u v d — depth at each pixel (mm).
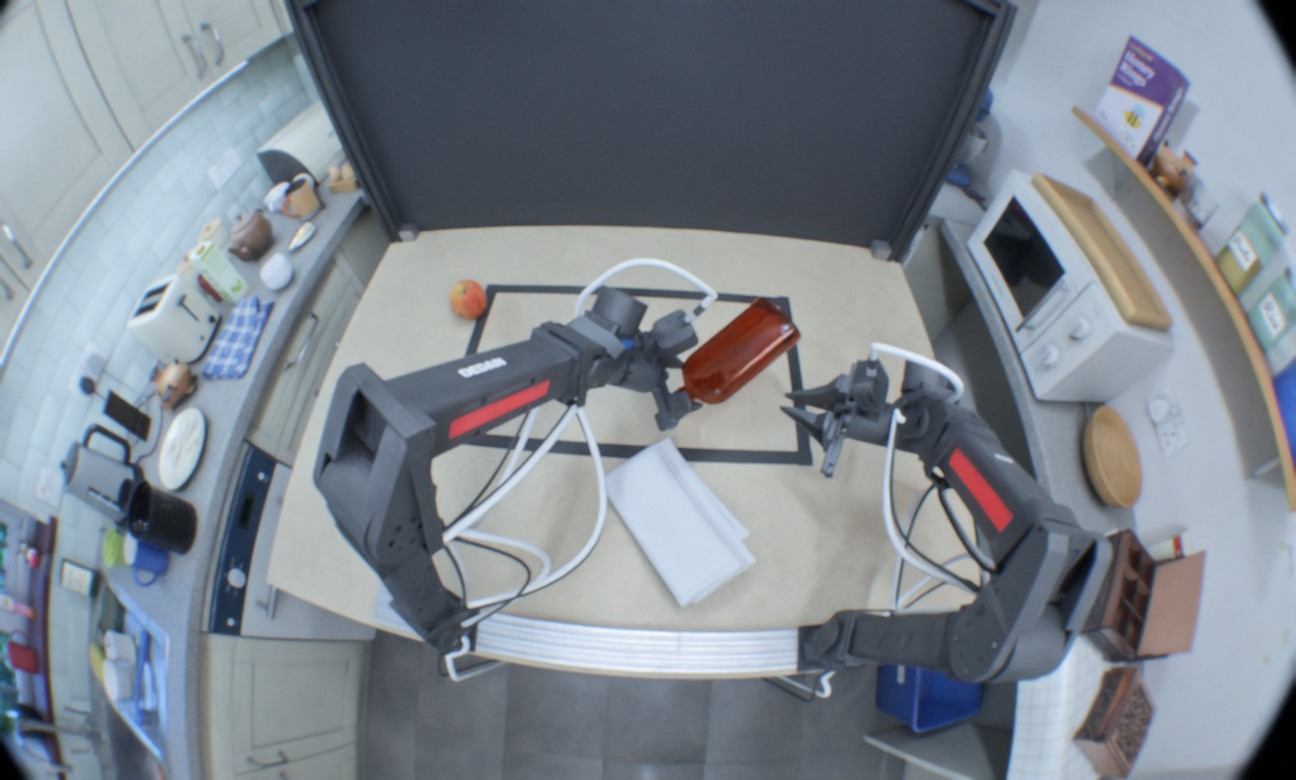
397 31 518
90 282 439
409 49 555
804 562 571
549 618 539
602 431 690
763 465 654
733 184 819
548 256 901
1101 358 462
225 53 527
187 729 280
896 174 724
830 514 607
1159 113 238
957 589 519
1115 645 290
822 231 897
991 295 770
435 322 815
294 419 860
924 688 1021
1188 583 209
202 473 564
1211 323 264
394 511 231
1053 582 147
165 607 403
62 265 326
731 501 626
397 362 767
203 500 535
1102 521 472
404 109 668
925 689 1018
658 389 567
